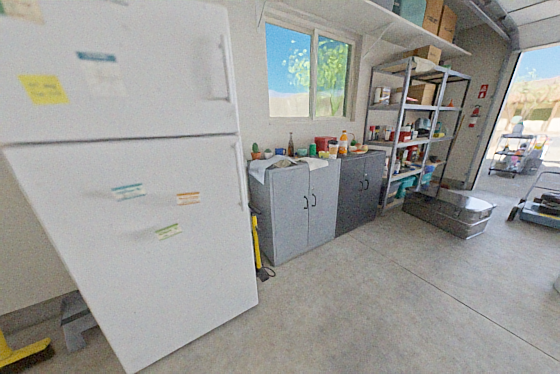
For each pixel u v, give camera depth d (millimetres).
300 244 1755
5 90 502
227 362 1008
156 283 866
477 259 1721
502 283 1468
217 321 1129
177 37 661
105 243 718
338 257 1768
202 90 748
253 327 1178
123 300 810
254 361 1011
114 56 591
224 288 1087
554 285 1435
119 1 565
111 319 806
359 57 2097
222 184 903
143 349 924
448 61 3168
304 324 1191
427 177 3277
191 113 749
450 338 1105
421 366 982
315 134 2041
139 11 594
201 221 898
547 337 1104
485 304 1304
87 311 1078
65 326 1036
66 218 638
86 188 644
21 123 531
